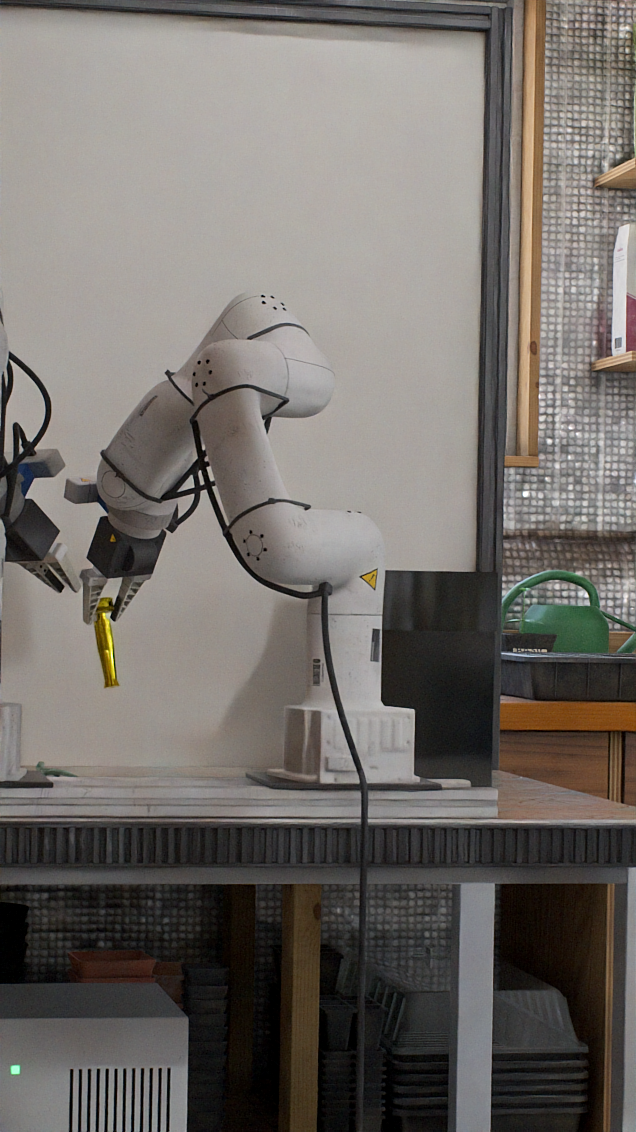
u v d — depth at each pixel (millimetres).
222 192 3685
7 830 2787
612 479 4719
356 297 3718
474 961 3685
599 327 4716
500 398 3723
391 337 3726
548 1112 3870
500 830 2884
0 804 2829
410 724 2913
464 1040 3682
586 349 4711
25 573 3635
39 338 3640
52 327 3643
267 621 3694
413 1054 3832
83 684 3648
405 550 3729
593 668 3872
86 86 3653
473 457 3746
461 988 3682
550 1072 3875
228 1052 4312
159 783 2979
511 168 4766
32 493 3637
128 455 3104
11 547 3159
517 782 3488
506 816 2950
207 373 2934
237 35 3690
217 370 2927
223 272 3685
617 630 4557
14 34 3636
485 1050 3687
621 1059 2955
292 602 3700
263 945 4445
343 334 3714
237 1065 4312
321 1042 3859
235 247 3688
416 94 3734
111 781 2969
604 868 2943
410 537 3730
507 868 2923
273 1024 4185
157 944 4412
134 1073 3156
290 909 3800
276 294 3698
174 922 4417
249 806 2876
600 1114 3872
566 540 4594
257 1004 4442
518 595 4396
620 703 3836
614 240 4723
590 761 3854
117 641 3657
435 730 3295
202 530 3678
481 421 3737
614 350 4628
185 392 3076
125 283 3661
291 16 3673
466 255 3746
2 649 3629
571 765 3849
